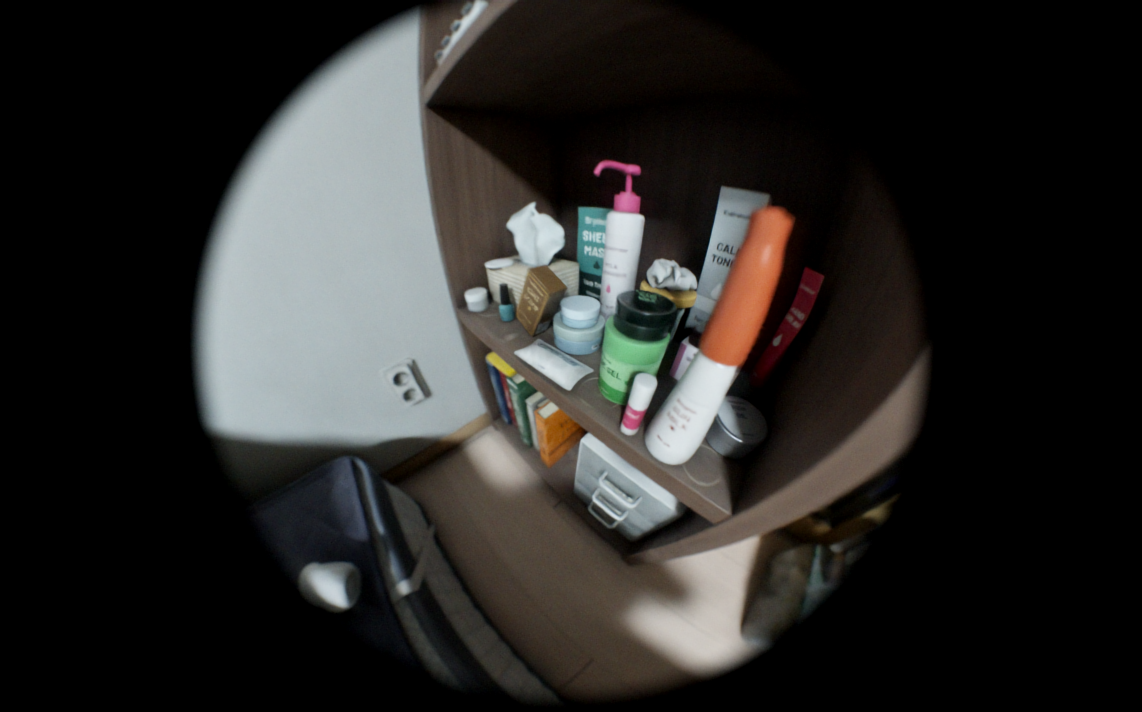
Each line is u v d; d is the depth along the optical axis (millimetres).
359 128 187
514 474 561
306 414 287
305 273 227
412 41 145
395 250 323
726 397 193
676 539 197
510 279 369
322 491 238
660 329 175
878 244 64
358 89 149
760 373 203
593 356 297
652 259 373
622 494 299
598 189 383
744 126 175
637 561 318
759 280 85
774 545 329
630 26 86
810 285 142
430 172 271
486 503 488
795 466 89
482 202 356
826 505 289
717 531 141
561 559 385
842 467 59
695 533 165
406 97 203
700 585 304
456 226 346
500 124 298
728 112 177
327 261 247
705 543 158
